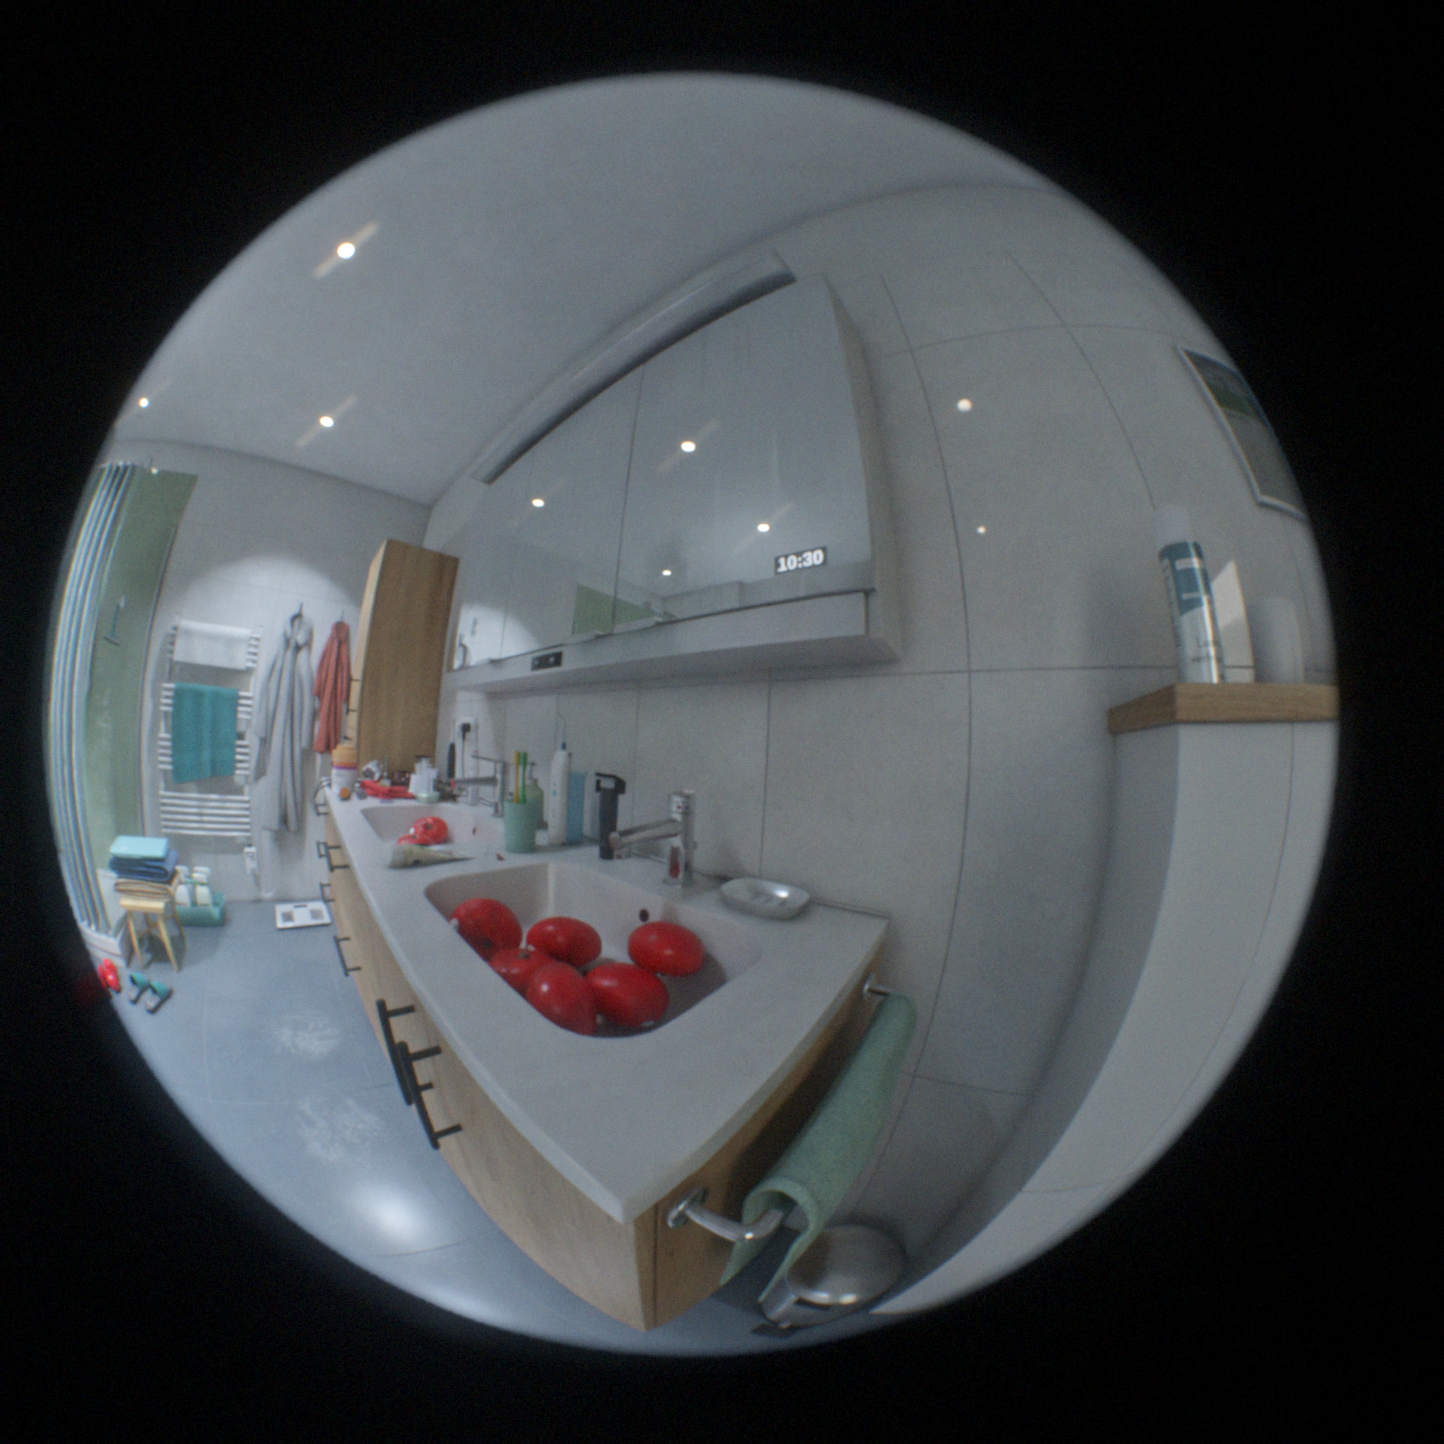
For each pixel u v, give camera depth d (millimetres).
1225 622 236
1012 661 433
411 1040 376
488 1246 316
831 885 559
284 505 1572
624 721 863
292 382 980
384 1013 311
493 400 1468
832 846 565
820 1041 312
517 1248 336
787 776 622
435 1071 315
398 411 1410
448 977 301
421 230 543
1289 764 97
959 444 472
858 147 319
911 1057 437
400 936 351
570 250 778
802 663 601
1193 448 226
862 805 545
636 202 615
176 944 743
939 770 483
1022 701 423
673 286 954
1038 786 402
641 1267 118
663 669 718
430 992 272
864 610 427
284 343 746
